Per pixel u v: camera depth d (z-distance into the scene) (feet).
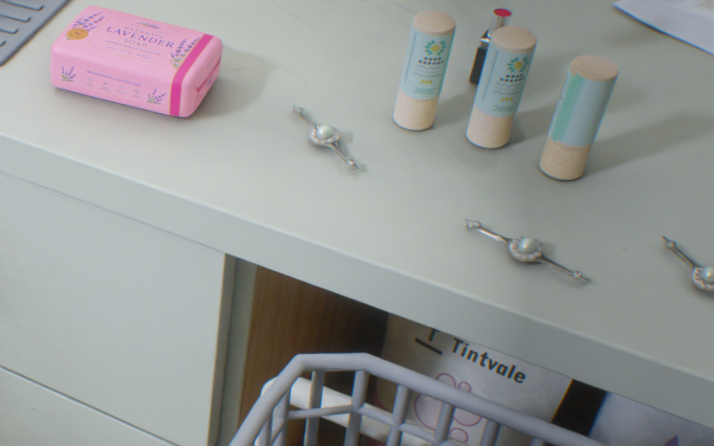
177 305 2.208
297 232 1.921
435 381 1.753
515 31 1.949
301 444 3.181
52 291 2.399
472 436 2.645
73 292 2.362
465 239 1.888
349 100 2.191
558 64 2.245
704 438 2.460
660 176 1.981
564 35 2.319
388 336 2.738
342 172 2.032
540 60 2.258
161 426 2.476
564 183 1.980
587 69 1.857
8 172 2.225
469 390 2.604
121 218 2.146
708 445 2.461
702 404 1.680
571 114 1.896
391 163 2.044
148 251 2.160
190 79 2.098
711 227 1.879
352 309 3.188
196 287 2.147
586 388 3.277
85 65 2.167
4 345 2.621
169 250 2.127
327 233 1.915
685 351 1.686
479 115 2.025
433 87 2.039
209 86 2.182
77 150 2.118
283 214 1.956
